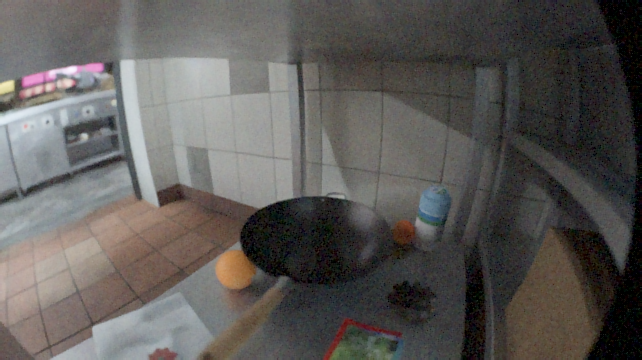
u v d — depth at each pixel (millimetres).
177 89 1184
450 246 458
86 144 2466
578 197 80
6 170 1402
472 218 517
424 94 531
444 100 499
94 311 574
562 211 251
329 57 529
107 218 1226
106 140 2693
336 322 340
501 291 268
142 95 1156
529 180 364
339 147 747
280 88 812
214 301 410
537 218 351
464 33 178
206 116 1099
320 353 285
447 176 548
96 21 133
